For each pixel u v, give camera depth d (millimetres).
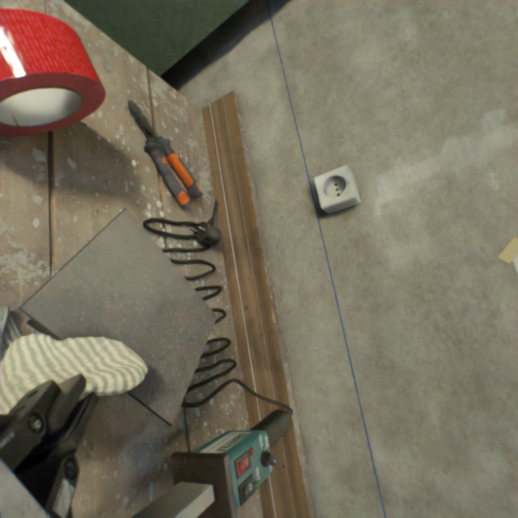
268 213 624
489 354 423
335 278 542
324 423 522
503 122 446
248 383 568
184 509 256
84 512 302
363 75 558
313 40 619
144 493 359
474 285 441
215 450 326
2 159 322
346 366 515
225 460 290
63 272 212
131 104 505
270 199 626
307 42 625
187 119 649
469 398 428
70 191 378
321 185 534
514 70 446
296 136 613
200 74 767
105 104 464
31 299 190
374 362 495
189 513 258
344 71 578
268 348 557
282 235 603
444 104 487
